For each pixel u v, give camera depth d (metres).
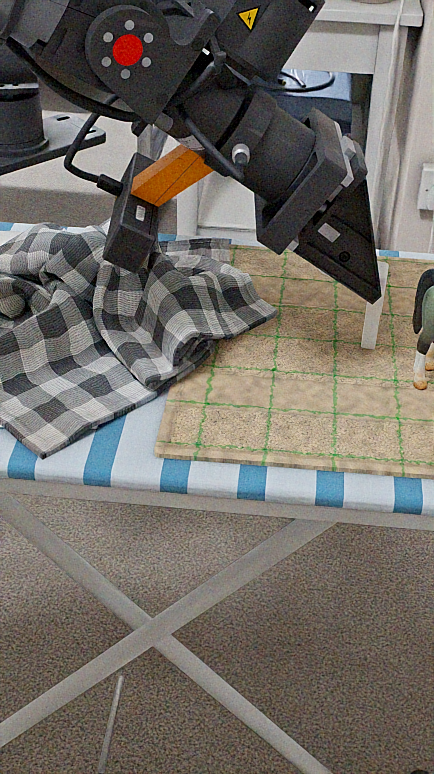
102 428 0.667
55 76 3.616
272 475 0.635
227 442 0.654
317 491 0.626
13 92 0.959
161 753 1.423
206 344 0.728
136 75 0.574
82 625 1.605
